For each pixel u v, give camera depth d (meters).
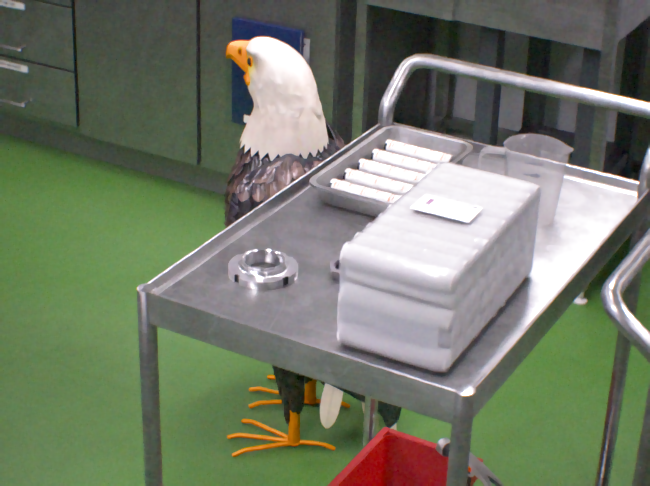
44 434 3.077
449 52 4.179
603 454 2.409
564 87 2.280
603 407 3.230
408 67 2.391
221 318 1.805
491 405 3.229
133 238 3.919
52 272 3.733
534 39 3.900
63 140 4.428
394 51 4.036
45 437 3.067
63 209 4.069
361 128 3.787
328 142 2.849
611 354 3.438
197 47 3.947
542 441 3.105
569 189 2.219
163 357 3.376
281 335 1.766
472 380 1.721
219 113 3.987
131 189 4.199
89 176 4.273
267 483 2.948
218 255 1.992
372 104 3.995
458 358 1.766
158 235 3.939
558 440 3.110
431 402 1.687
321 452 3.051
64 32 4.161
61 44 4.185
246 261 1.956
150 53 4.029
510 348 1.752
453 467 1.704
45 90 4.289
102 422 3.126
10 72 4.335
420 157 2.267
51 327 3.482
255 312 1.854
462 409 1.664
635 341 1.668
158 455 1.973
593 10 3.327
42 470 2.960
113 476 2.951
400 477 2.615
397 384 1.703
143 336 1.883
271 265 1.970
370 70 3.930
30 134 4.492
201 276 1.936
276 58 2.754
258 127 2.784
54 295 3.624
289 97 2.747
